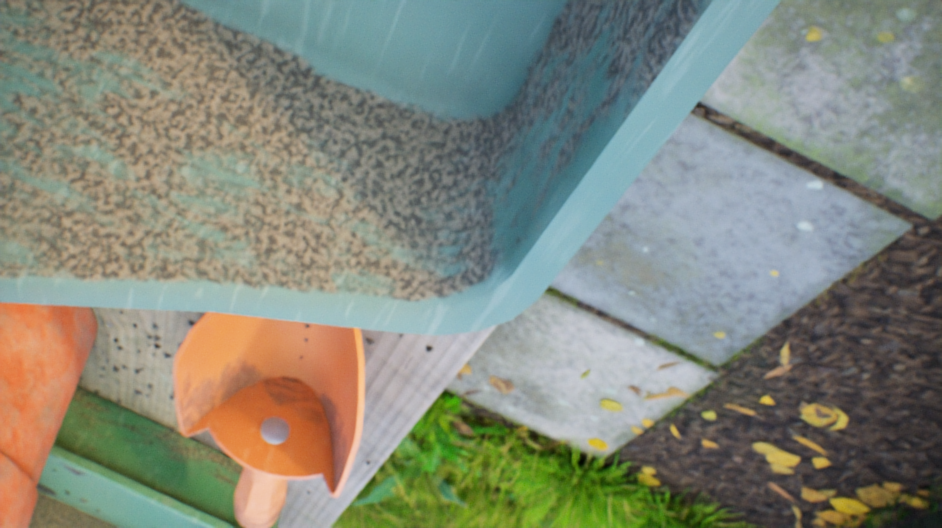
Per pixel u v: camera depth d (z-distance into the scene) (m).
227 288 0.379
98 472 0.774
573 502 2.813
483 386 2.573
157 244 0.374
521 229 0.349
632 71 0.276
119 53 0.388
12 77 0.375
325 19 0.385
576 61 0.320
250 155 0.390
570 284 2.096
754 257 1.844
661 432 2.476
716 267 1.901
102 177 0.373
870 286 1.811
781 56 1.472
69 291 0.367
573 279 2.078
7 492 0.604
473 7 0.357
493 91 0.384
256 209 0.385
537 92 0.354
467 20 0.363
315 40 0.396
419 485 3.247
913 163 1.552
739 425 2.333
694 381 2.239
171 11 0.397
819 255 1.784
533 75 0.361
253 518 0.698
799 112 1.544
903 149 1.537
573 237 0.334
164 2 0.396
